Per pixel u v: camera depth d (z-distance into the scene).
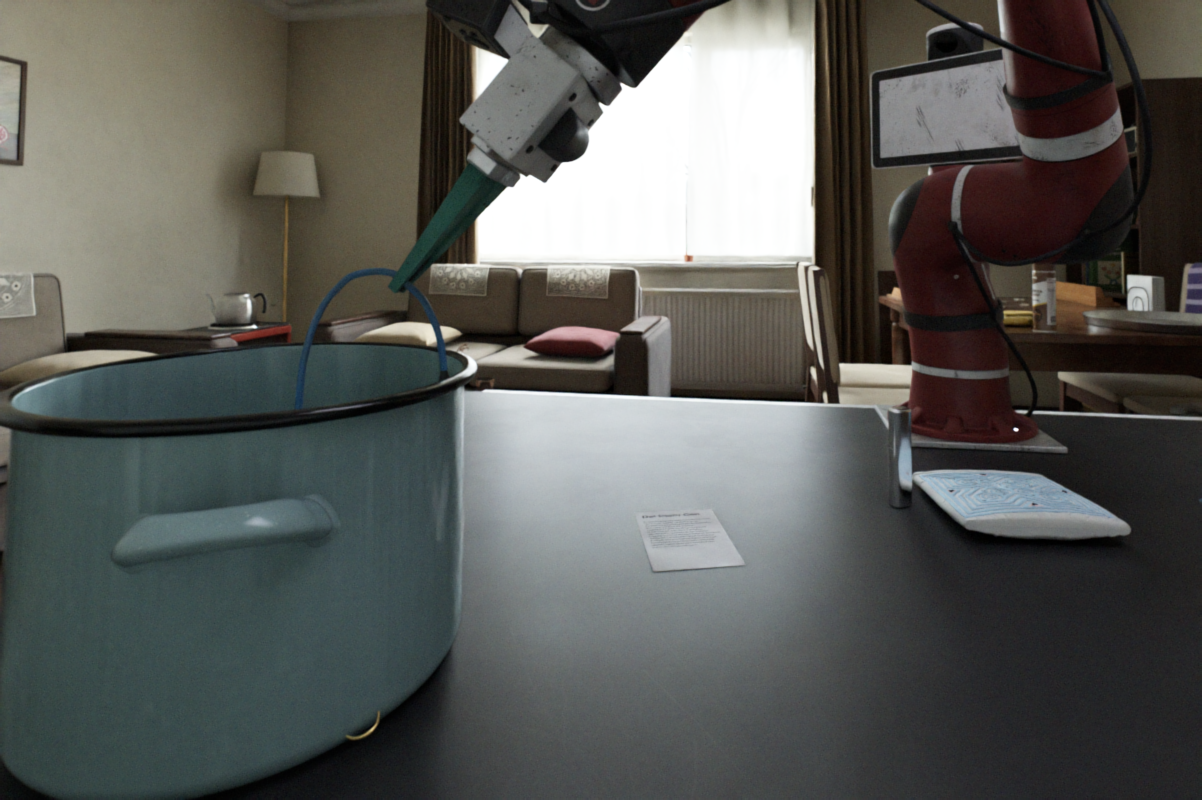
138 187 3.525
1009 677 0.441
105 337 2.866
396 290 0.460
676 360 4.069
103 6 3.341
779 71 4.011
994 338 0.979
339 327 3.324
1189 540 0.646
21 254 2.965
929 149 1.051
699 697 0.420
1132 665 0.455
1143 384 2.442
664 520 0.690
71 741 0.331
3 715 0.352
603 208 4.189
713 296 4.048
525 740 0.383
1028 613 0.517
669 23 0.449
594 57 0.441
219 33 4.066
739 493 0.768
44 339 2.734
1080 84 0.723
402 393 0.397
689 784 0.352
